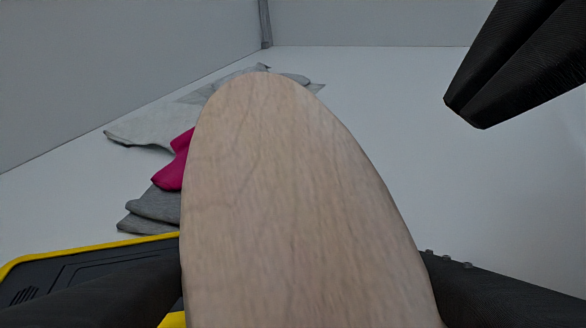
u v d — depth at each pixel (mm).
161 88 648
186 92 659
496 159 336
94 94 532
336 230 95
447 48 713
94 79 528
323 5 814
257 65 655
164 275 86
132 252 237
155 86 635
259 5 881
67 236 310
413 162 349
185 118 506
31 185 403
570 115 397
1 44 415
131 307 68
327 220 97
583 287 206
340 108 497
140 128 497
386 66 653
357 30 806
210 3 724
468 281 76
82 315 59
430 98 490
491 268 226
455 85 85
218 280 92
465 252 240
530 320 55
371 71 636
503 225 258
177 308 194
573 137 354
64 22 474
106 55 538
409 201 296
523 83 66
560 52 61
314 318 84
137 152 448
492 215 269
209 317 87
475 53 83
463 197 292
